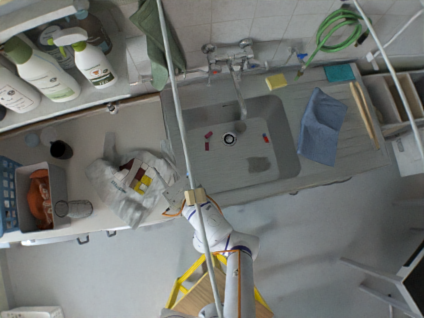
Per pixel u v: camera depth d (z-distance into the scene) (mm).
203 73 1108
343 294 1753
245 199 1048
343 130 1117
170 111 1131
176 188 855
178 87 1157
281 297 1762
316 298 1753
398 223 1874
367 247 1835
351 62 1190
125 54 684
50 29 568
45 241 1197
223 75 1131
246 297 587
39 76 501
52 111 645
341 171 1073
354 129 1122
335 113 1132
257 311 1077
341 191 1942
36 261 1802
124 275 1799
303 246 1849
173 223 1892
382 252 1822
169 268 1816
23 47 423
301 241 1858
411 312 1124
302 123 1101
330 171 1073
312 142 1094
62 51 476
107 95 654
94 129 1113
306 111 1112
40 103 651
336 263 1813
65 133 1109
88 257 1824
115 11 631
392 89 1495
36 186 981
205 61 1011
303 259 1826
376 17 829
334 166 1083
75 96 643
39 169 998
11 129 1147
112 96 653
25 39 545
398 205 1832
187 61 984
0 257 1721
